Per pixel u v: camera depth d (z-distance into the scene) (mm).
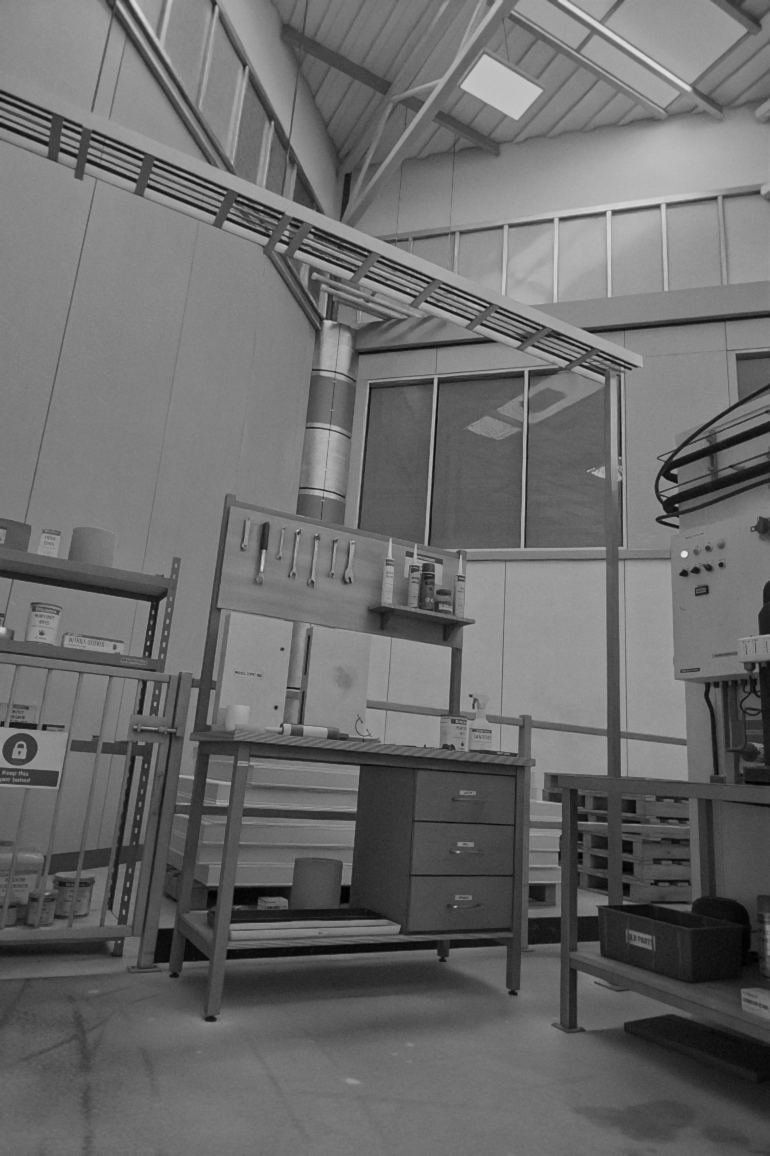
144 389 5501
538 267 8646
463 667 7585
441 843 2688
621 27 7711
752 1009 1863
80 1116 1574
